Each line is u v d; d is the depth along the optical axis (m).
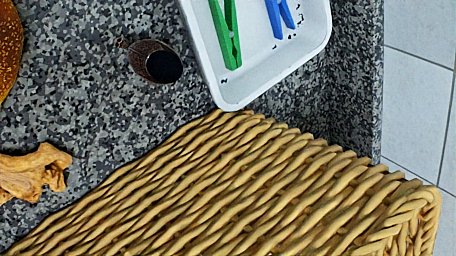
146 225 0.313
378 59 0.432
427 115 0.430
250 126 0.374
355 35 0.432
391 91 0.456
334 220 0.262
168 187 0.340
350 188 0.287
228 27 0.376
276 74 0.404
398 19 0.399
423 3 0.366
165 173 0.355
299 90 0.485
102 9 0.310
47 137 0.324
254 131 0.361
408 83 0.430
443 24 0.360
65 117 0.327
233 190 0.314
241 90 0.396
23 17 0.276
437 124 0.424
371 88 0.453
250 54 0.413
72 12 0.297
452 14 0.347
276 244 0.265
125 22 0.326
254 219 0.288
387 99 0.467
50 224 0.345
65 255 0.304
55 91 0.313
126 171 0.374
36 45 0.290
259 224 0.285
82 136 0.343
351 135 0.521
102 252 0.303
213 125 0.390
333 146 0.330
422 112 0.433
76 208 0.349
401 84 0.439
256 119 0.379
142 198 0.338
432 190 0.268
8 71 0.262
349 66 0.463
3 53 0.253
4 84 0.265
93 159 0.358
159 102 0.376
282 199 0.291
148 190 0.343
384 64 0.444
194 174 0.339
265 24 0.409
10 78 0.267
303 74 0.478
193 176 0.337
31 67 0.294
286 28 0.428
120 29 0.326
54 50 0.300
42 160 0.304
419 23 0.381
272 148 0.338
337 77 0.489
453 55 0.368
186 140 0.382
